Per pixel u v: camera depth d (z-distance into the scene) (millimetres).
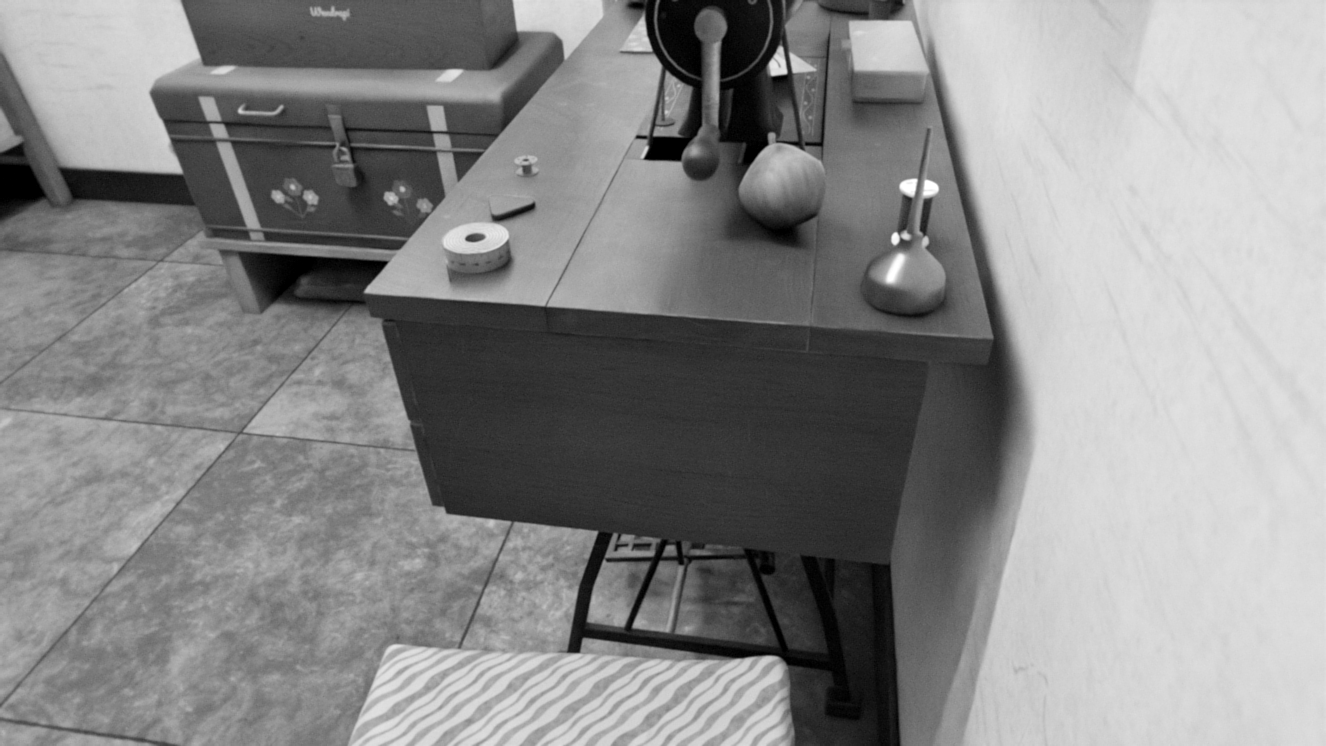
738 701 662
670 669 686
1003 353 668
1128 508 402
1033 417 571
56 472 1576
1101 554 430
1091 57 515
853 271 602
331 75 1668
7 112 2321
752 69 643
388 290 596
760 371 579
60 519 1478
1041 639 514
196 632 1282
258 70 1704
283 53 1697
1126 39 458
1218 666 310
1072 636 462
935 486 919
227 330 1947
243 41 1692
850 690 1140
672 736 641
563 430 645
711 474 646
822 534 666
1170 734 342
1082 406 477
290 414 1696
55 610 1322
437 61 1670
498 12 1698
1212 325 336
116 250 2274
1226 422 319
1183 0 390
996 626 620
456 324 600
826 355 562
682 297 579
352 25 1646
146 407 1725
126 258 2236
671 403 610
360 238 1813
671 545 1267
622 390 610
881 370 561
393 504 1487
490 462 680
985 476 693
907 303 547
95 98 2330
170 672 1227
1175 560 350
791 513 657
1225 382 322
